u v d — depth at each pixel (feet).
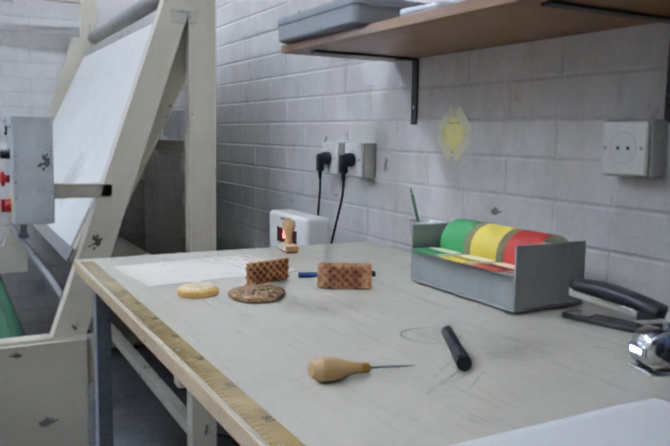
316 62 6.911
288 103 7.505
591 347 2.986
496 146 4.719
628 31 3.781
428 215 5.415
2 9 11.636
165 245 11.957
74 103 10.352
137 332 3.266
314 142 7.019
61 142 9.850
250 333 3.106
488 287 3.658
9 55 11.761
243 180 8.723
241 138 8.723
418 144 5.490
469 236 4.100
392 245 5.870
